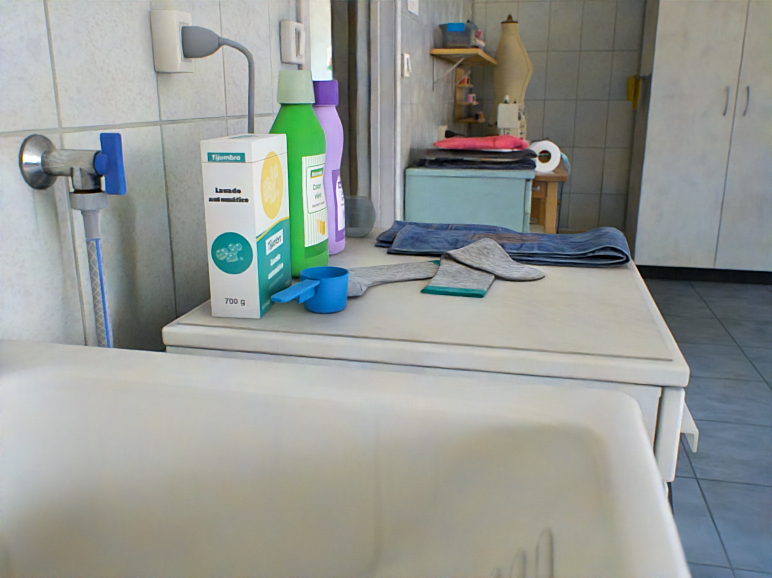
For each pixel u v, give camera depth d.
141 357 0.570
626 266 0.999
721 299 3.858
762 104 3.839
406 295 0.854
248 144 0.714
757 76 3.808
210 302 0.825
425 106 2.973
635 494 0.375
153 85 0.901
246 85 1.181
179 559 0.562
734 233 4.044
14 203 0.674
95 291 0.720
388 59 2.305
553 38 4.510
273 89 1.299
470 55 3.070
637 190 4.229
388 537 0.517
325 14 6.918
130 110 0.854
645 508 0.363
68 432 0.556
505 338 0.704
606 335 0.713
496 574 0.416
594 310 0.796
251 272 0.751
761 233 4.013
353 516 0.519
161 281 0.949
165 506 0.554
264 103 1.262
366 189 2.437
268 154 0.772
